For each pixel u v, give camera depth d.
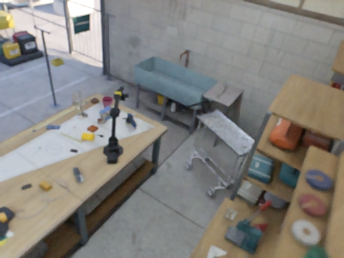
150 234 2.971
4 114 4.296
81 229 2.590
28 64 5.683
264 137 2.260
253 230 1.967
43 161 2.590
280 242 1.174
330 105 2.096
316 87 2.324
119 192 3.110
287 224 1.252
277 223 2.439
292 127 2.241
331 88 2.343
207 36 4.121
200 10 3.984
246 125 4.506
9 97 4.676
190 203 3.362
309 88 2.292
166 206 3.285
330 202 1.389
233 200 2.524
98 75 5.666
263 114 4.239
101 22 5.057
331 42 3.283
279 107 1.980
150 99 4.838
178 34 4.377
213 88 4.092
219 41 4.055
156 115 4.771
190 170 3.810
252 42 3.797
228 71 4.211
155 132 3.142
